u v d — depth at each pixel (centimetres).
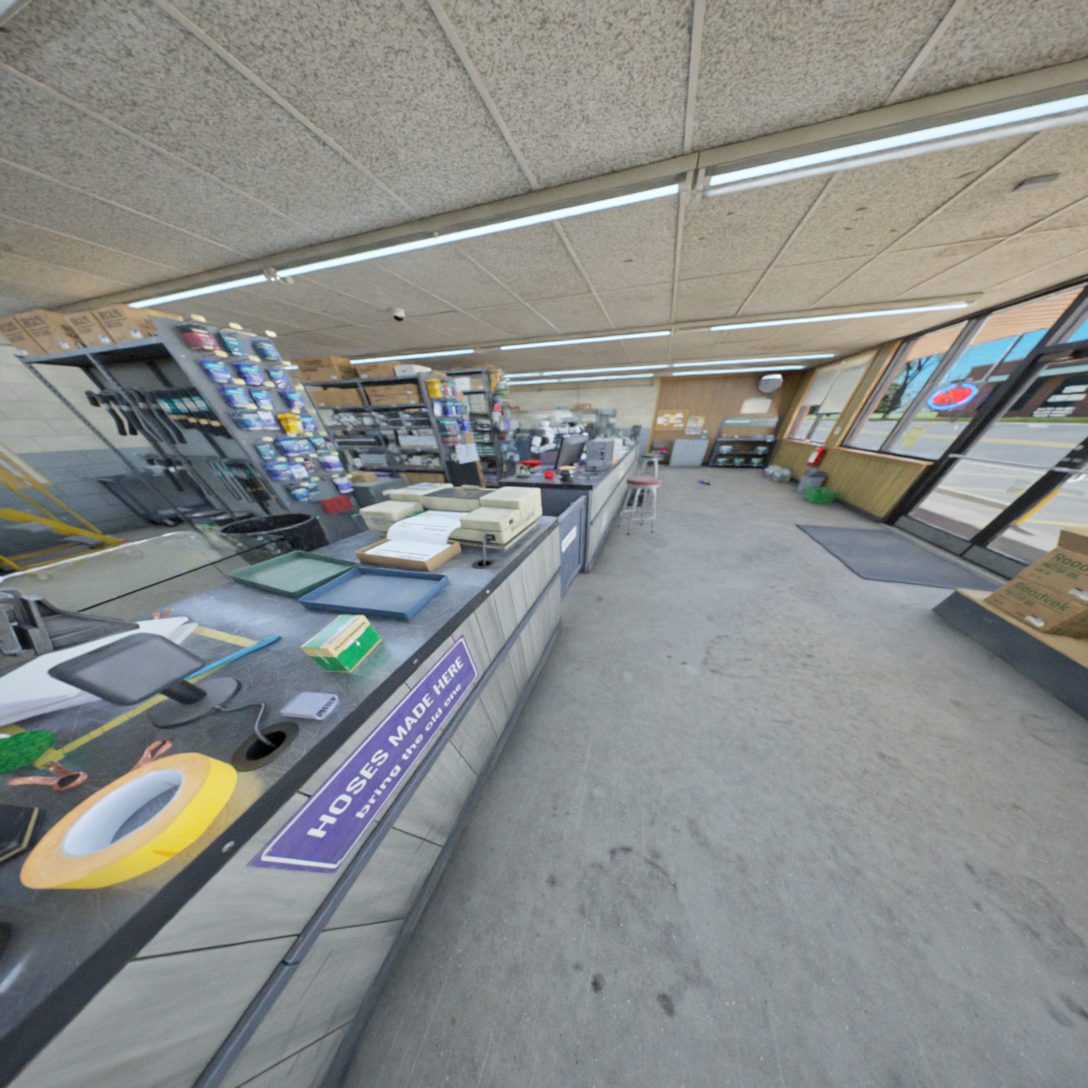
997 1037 61.2
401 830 63.8
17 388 294.4
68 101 88.1
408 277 198.7
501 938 74.0
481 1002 65.9
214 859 31.2
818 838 90.5
